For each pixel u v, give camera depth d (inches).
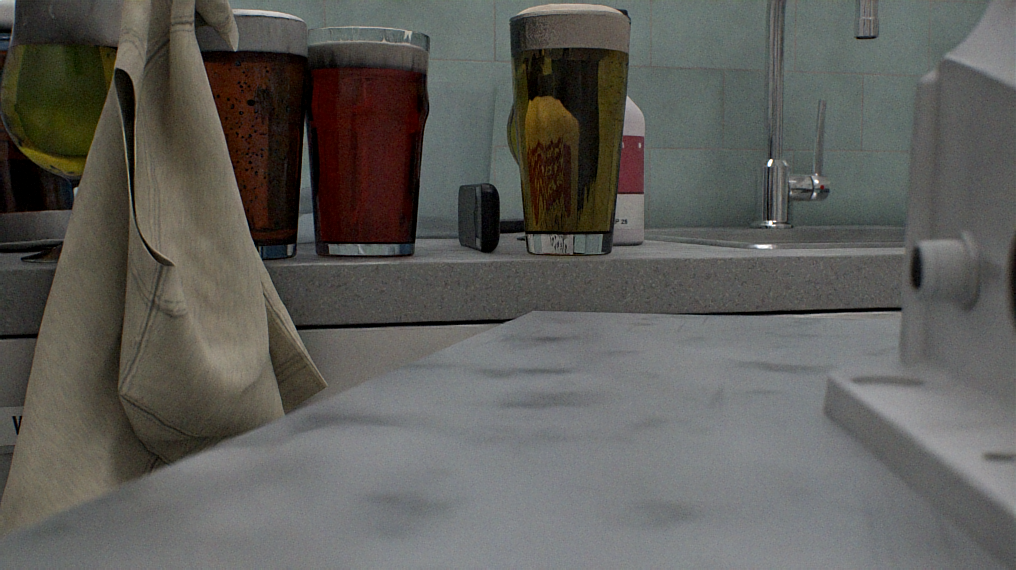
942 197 10.83
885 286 31.66
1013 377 8.90
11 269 25.38
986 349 9.54
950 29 60.13
